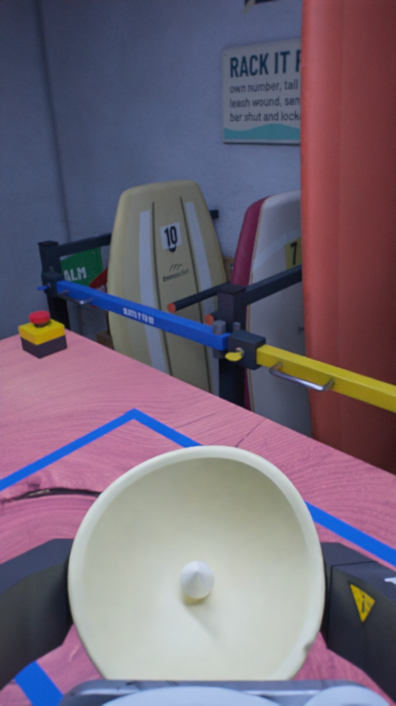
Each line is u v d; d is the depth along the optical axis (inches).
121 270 56.88
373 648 5.14
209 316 54.86
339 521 22.84
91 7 74.35
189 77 66.61
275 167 62.43
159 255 60.46
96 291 47.34
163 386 34.80
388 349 45.54
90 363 38.39
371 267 39.53
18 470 26.85
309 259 35.49
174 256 62.31
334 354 38.87
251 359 35.16
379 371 44.94
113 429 30.17
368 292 40.05
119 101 77.08
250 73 59.68
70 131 87.81
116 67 75.06
